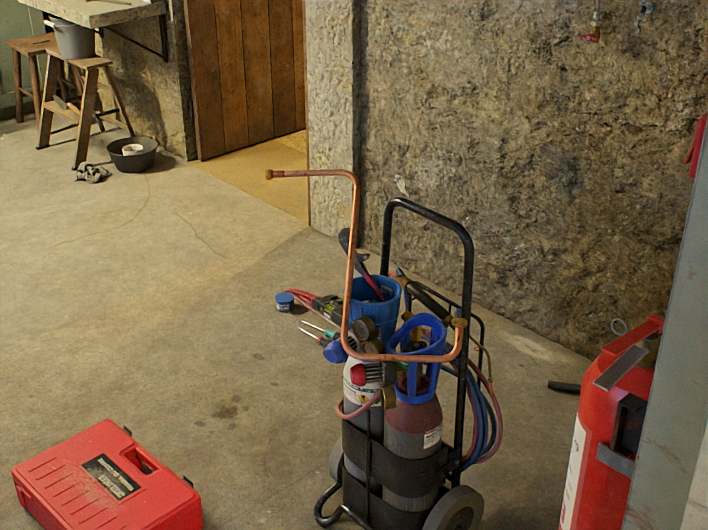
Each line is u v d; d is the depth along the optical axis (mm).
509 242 3113
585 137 2742
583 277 2931
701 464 1036
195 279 3480
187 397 2836
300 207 4040
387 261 2143
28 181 4283
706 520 1059
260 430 2697
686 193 2548
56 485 2323
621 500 1301
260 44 4464
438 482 2163
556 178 2865
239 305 3315
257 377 2929
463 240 1910
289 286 3436
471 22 2900
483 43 2896
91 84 4288
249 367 2977
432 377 2015
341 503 2434
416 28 3082
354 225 2070
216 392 2859
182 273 3520
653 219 2660
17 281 3463
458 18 2939
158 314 3260
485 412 2112
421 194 3345
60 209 4018
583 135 2737
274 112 4692
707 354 976
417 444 2068
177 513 2252
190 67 4252
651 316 1247
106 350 3060
